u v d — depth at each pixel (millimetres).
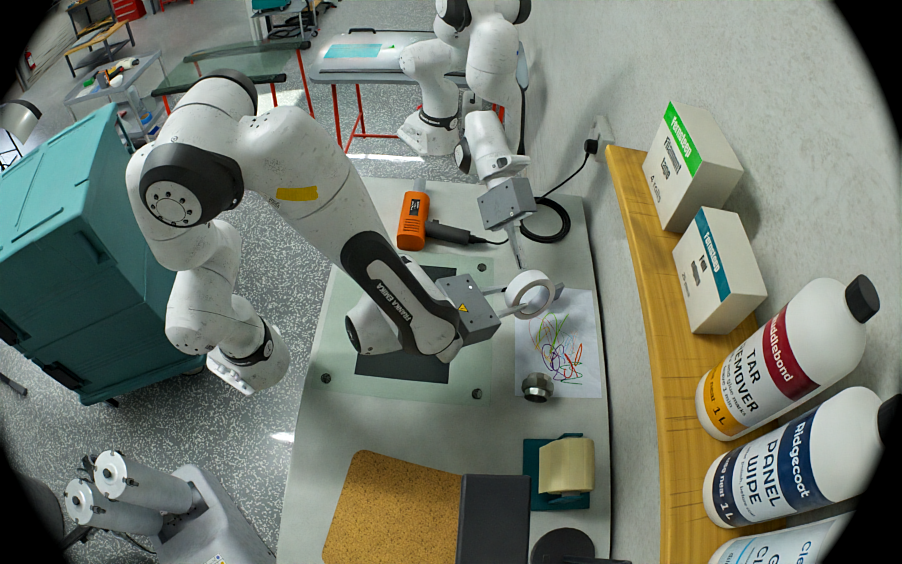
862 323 194
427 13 4196
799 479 199
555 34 1748
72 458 1420
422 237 1093
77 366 1282
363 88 3178
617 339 955
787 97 366
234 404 1736
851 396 182
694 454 354
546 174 1922
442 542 730
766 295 360
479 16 777
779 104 386
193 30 4291
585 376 950
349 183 483
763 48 395
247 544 1211
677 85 675
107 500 874
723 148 436
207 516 1260
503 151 934
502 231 1187
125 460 916
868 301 184
